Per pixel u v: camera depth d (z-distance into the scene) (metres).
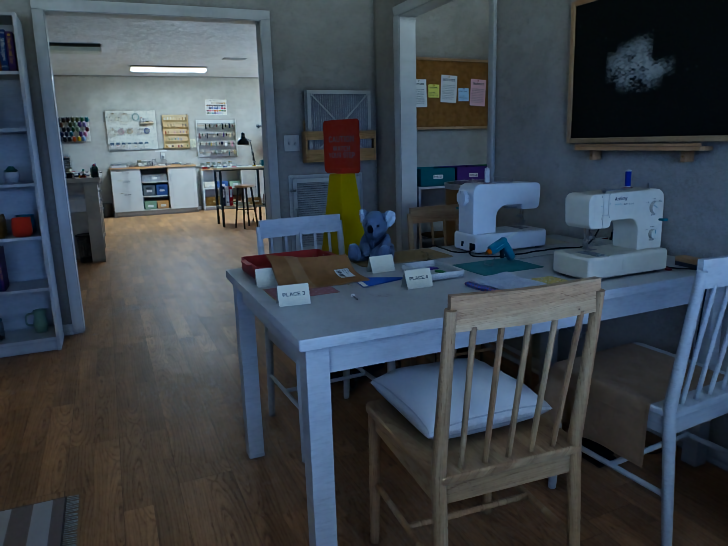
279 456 2.254
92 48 7.352
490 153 3.144
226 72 10.686
